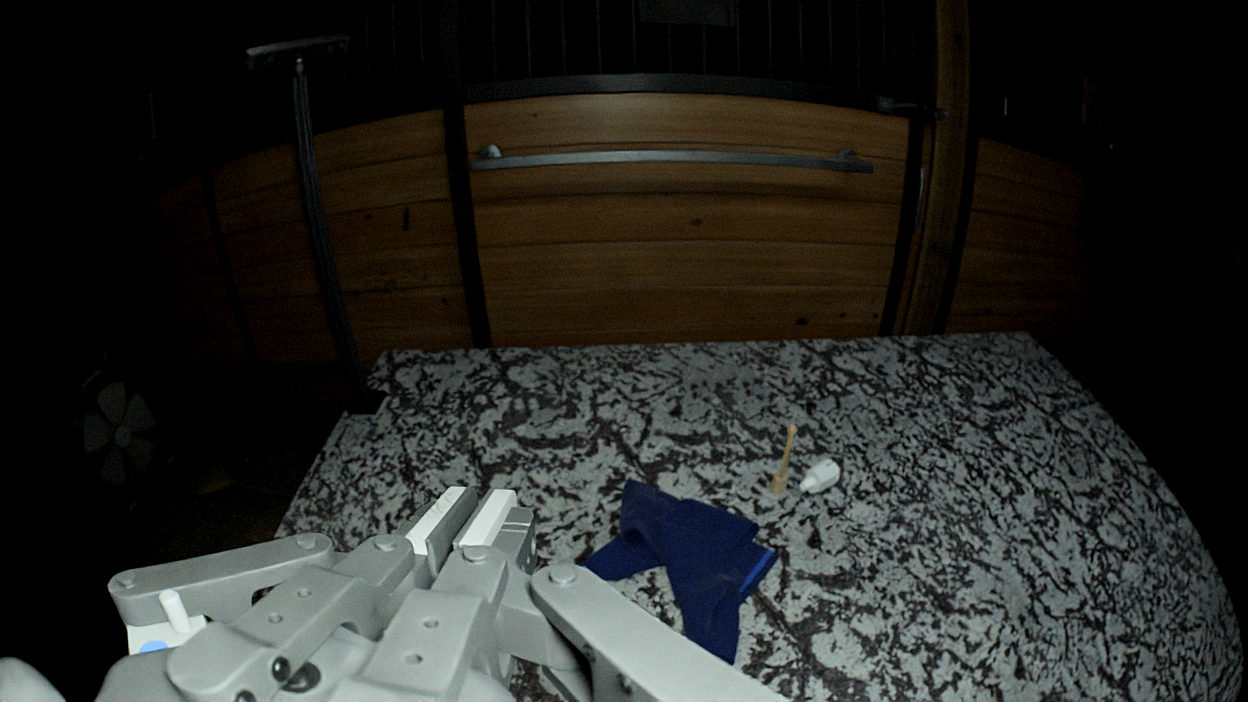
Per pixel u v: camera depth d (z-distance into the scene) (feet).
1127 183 3.547
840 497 1.921
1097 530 1.325
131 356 5.024
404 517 1.900
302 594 0.199
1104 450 1.760
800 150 3.673
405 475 2.128
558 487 2.087
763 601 1.520
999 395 2.406
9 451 3.948
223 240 4.223
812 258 4.141
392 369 2.939
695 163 3.762
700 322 4.462
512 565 0.316
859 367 2.798
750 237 4.060
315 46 1.671
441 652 0.173
